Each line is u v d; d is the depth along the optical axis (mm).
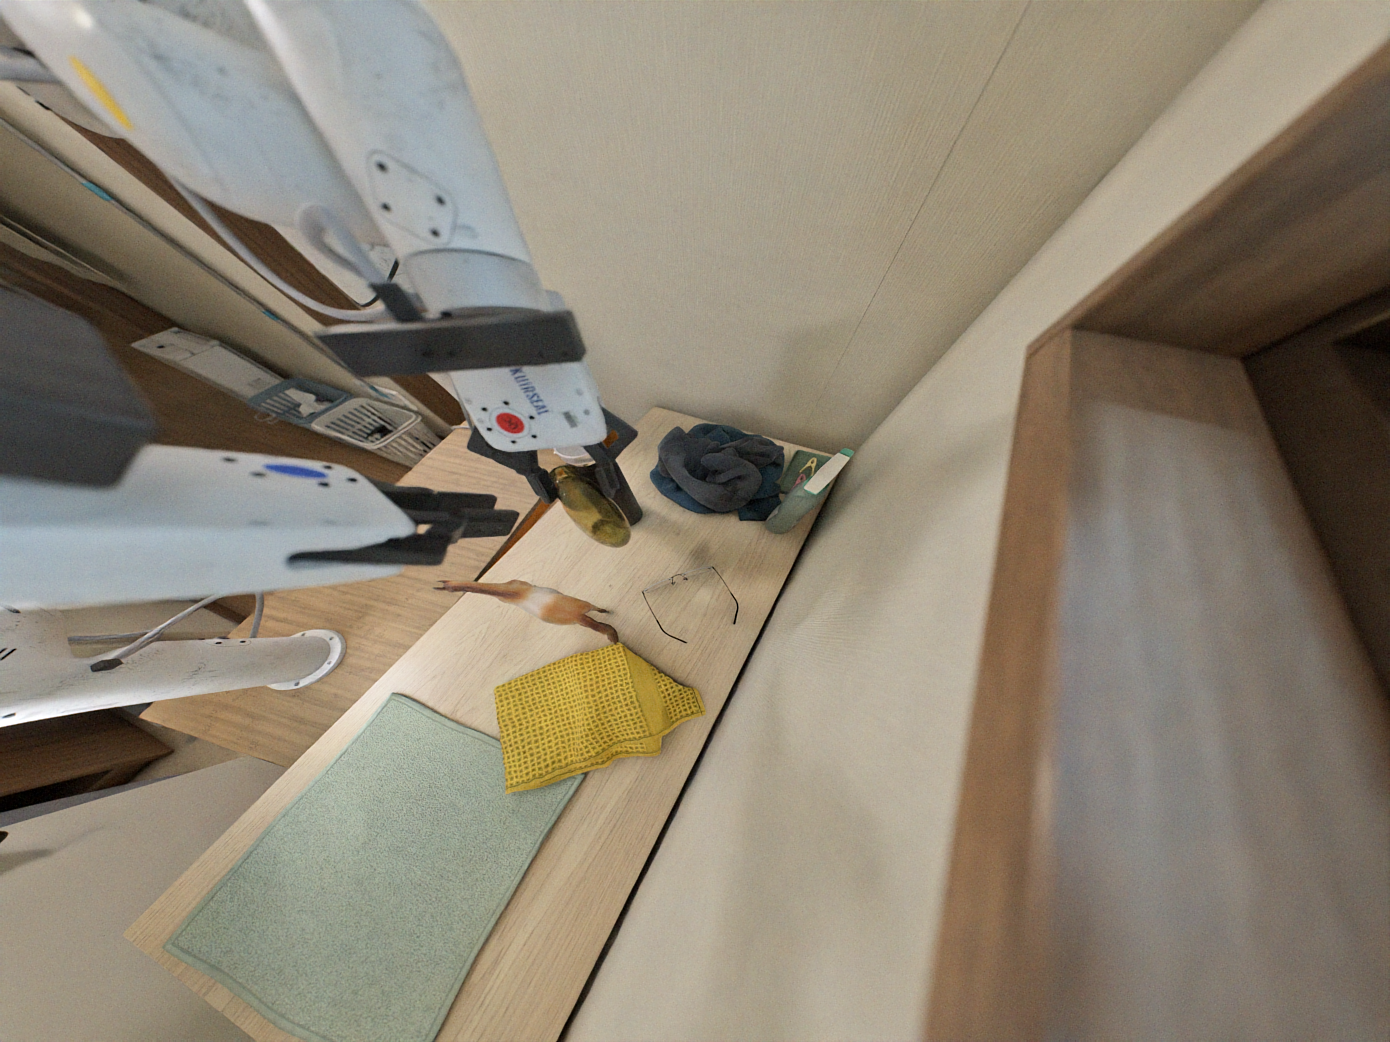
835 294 389
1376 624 85
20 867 387
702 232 377
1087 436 121
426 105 132
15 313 90
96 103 135
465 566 606
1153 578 93
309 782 385
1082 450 117
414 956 317
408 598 574
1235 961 57
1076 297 188
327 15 113
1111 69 208
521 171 385
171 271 978
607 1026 232
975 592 133
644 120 307
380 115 129
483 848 356
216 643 409
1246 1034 53
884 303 379
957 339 387
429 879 344
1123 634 85
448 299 171
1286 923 59
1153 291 139
